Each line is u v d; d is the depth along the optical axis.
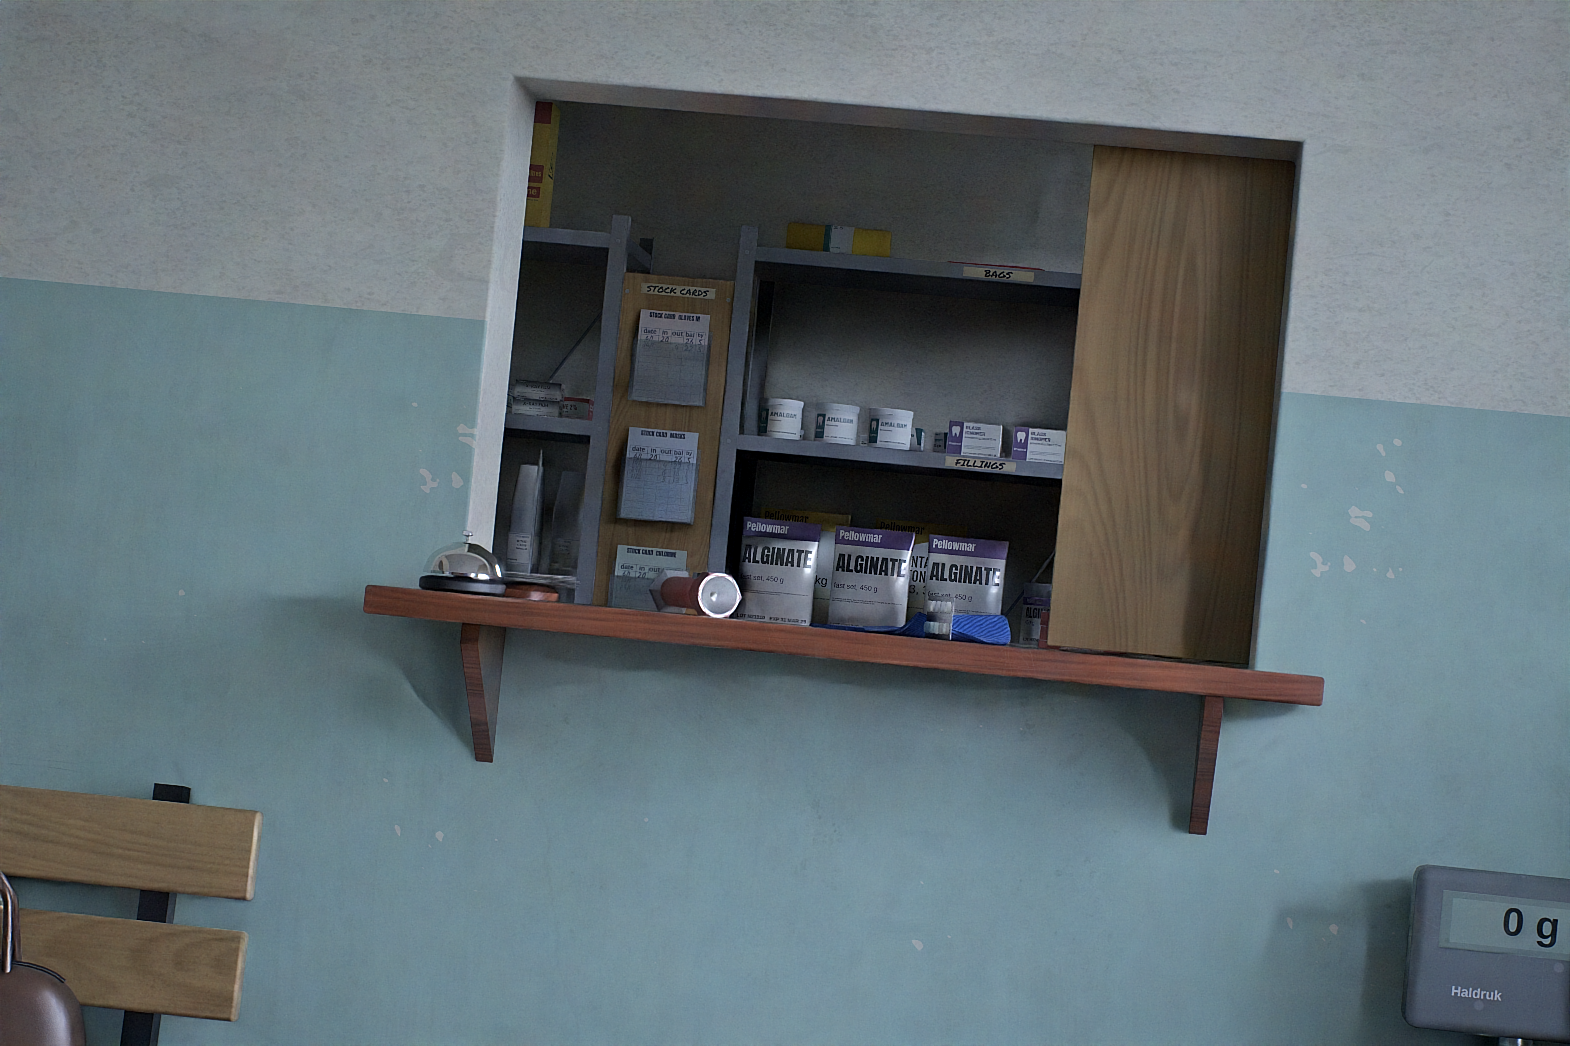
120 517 3.656
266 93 3.655
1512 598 3.519
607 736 3.601
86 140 3.672
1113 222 3.734
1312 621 3.537
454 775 3.615
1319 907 3.528
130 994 3.556
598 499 7.540
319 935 3.623
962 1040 3.557
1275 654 3.540
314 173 3.648
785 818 3.581
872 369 7.954
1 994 3.341
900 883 3.568
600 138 8.029
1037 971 3.553
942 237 7.949
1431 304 3.536
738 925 3.582
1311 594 3.538
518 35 3.632
